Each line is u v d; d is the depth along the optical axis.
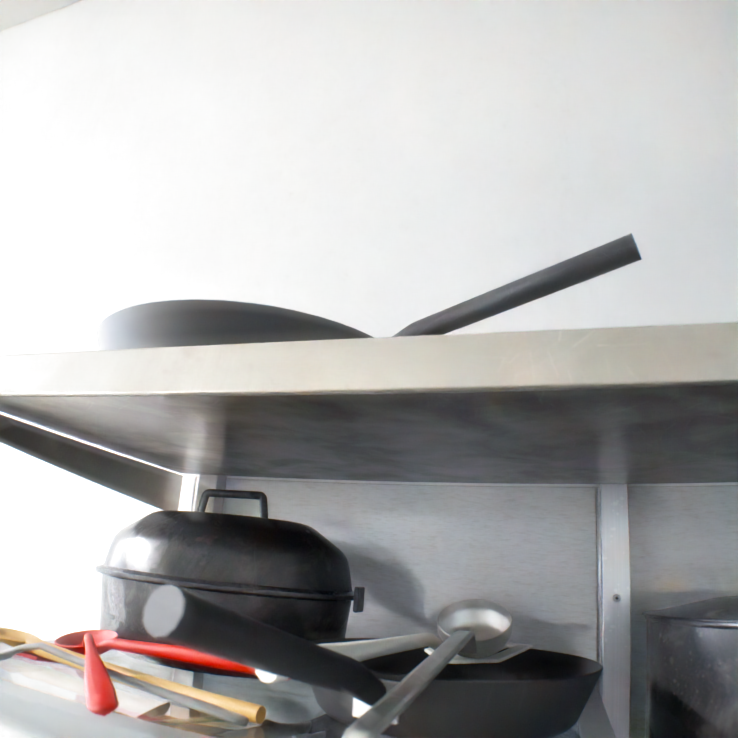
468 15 1.154
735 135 0.900
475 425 0.504
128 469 0.816
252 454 0.715
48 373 0.532
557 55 1.056
